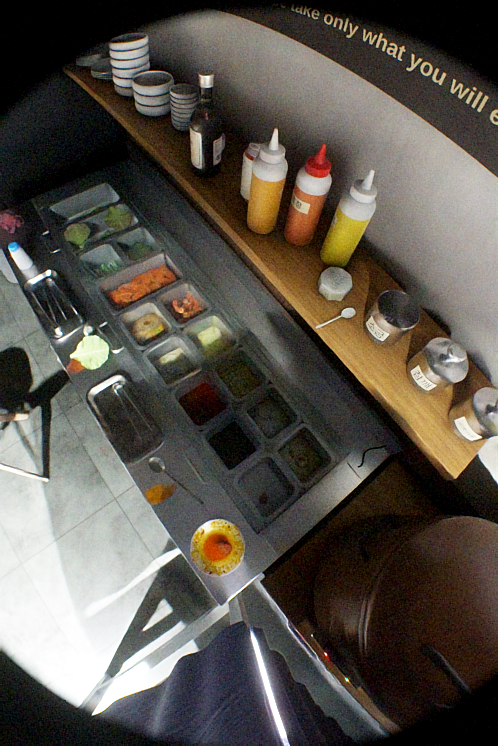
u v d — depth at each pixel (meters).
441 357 0.556
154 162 1.368
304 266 0.689
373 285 0.695
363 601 0.600
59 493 1.677
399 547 0.621
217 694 0.601
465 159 0.461
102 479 1.737
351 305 0.667
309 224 0.651
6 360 1.899
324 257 0.686
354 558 0.740
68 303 1.155
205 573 0.892
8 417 1.628
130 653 1.445
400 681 0.509
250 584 1.645
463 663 0.518
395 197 0.602
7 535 1.556
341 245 0.635
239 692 0.571
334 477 1.062
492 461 0.772
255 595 1.627
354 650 0.590
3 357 1.903
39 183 1.364
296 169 0.762
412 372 0.602
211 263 1.313
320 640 0.784
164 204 1.403
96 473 1.744
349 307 0.665
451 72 0.368
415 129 0.493
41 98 1.059
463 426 0.562
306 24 0.472
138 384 1.090
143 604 1.541
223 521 0.953
